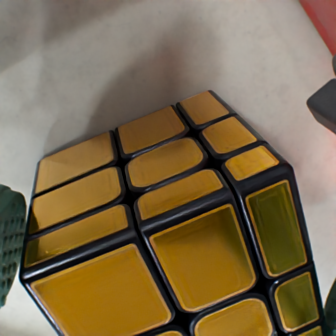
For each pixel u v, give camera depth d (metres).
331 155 0.151
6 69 0.120
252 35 0.129
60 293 0.084
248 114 0.139
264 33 0.129
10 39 0.117
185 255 0.086
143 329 0.092
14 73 0.121
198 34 0.126
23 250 0.090
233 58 0.131
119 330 0.091
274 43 0.131
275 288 0.094
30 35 0.117
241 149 0.094
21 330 0.158
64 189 0.107
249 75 0.134
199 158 0.097
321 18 0.113
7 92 0.123
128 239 0.082
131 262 0.084
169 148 0.106
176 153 0.103
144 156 0.107
